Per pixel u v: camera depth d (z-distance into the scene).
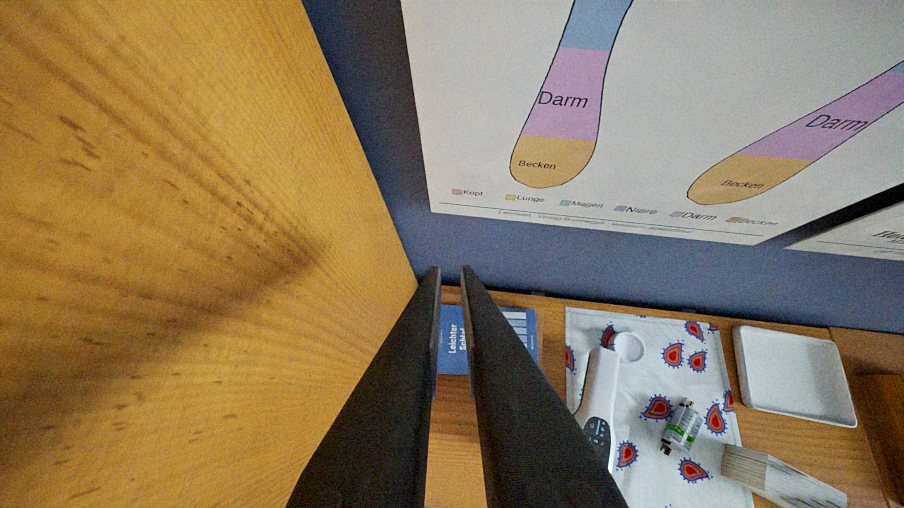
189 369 0.109
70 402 0.077
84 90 0.073
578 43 0.154
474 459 0.507
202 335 0.113
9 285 0.065
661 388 0.548
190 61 0.098
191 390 0.111
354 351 0.282
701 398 0.542
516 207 0.306
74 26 0.070
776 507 0.488
